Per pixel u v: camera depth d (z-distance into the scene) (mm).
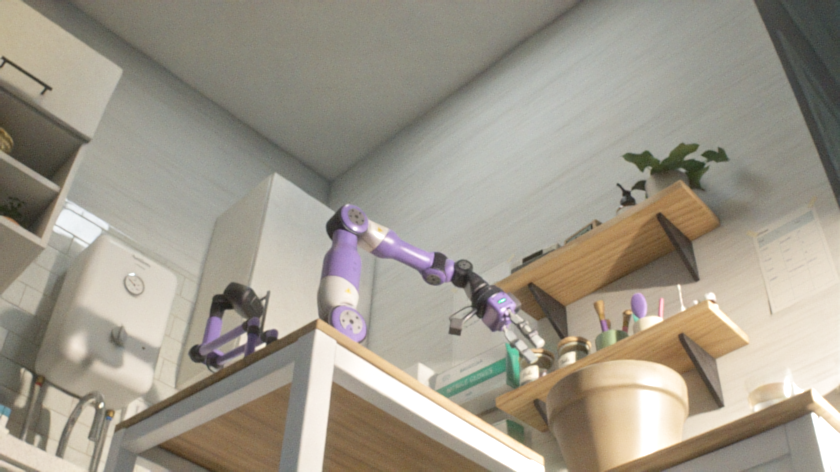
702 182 1916
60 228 2342
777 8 2453
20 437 1936
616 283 1962
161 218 2652
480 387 2013
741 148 1876
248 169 3057
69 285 2163
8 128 2134
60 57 2208
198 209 2788
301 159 3289
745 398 1549
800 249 1621
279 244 2513
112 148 2630
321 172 3337
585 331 1957
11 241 1926
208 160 2927
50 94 2128
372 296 2715
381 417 1177
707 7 2211
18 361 2060
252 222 2572
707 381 1574
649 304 1854
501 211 2440
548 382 1729
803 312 1546
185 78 3009
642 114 2195
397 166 3034
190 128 2933
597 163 2232
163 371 2383
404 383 1106
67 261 2310
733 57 2041
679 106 2103
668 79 2186
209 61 2948
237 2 2760
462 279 1632
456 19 2778
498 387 1967
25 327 2119
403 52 2889
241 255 2506
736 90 1978
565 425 1404
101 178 2544
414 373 2174
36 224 2090
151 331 2168
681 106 2097
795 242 1638
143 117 2790
